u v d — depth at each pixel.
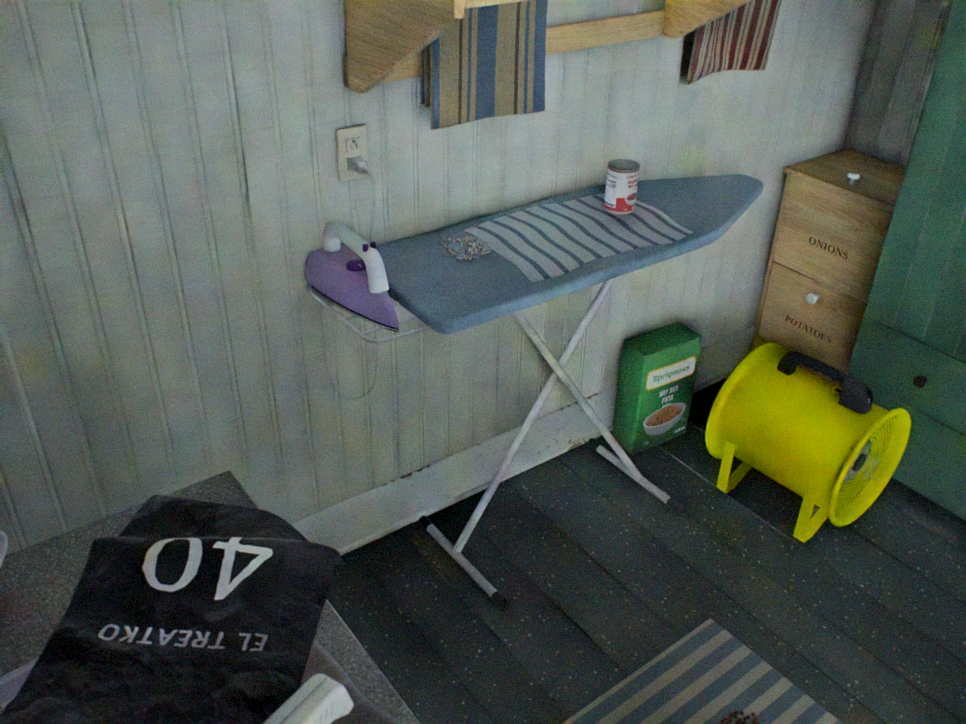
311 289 1.986
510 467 2.678
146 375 1.841
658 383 2.675
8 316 1.623
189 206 1.732
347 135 1.860
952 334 2.374
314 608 1.055
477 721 1.982
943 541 2.489
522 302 1.790
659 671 2.094
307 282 1.971
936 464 2.531
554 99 2.153
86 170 1.589
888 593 2.323
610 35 2.140
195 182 1.718
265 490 2.169
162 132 1.638
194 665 0.987
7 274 1.590
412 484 2.454
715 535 2.495
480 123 2.055
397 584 2.318
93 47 1.507
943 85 2.196
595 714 1.993
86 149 1.573
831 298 2.815
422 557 2.400
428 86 1.838
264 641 1.017
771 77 2.599
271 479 2.165
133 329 1.778
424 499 2.512
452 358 2.344
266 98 1.726
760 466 2.489
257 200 1.811
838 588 2.334
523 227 2.073
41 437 1.766
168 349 1.844
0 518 1.792
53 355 1.706
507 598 2.285
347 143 1.865
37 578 1.096
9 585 1.085
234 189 1.771
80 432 1.811
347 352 2.127
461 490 2.590
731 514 2.566
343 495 2.334
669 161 2.500
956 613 2.271
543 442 2.719
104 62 1.527
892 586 2.344
